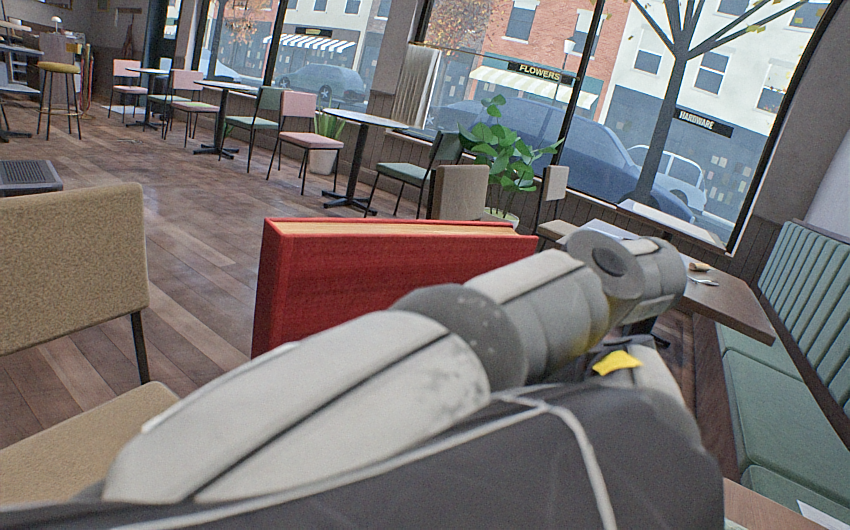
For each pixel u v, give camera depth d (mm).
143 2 6370
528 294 56
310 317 243
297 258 222
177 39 6047
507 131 3457
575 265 62
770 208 2965
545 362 55
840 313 1513
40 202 519
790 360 1713
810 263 1995
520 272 59
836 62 2538
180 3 5842
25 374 1219
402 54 4274
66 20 7092
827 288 1716
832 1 2572
